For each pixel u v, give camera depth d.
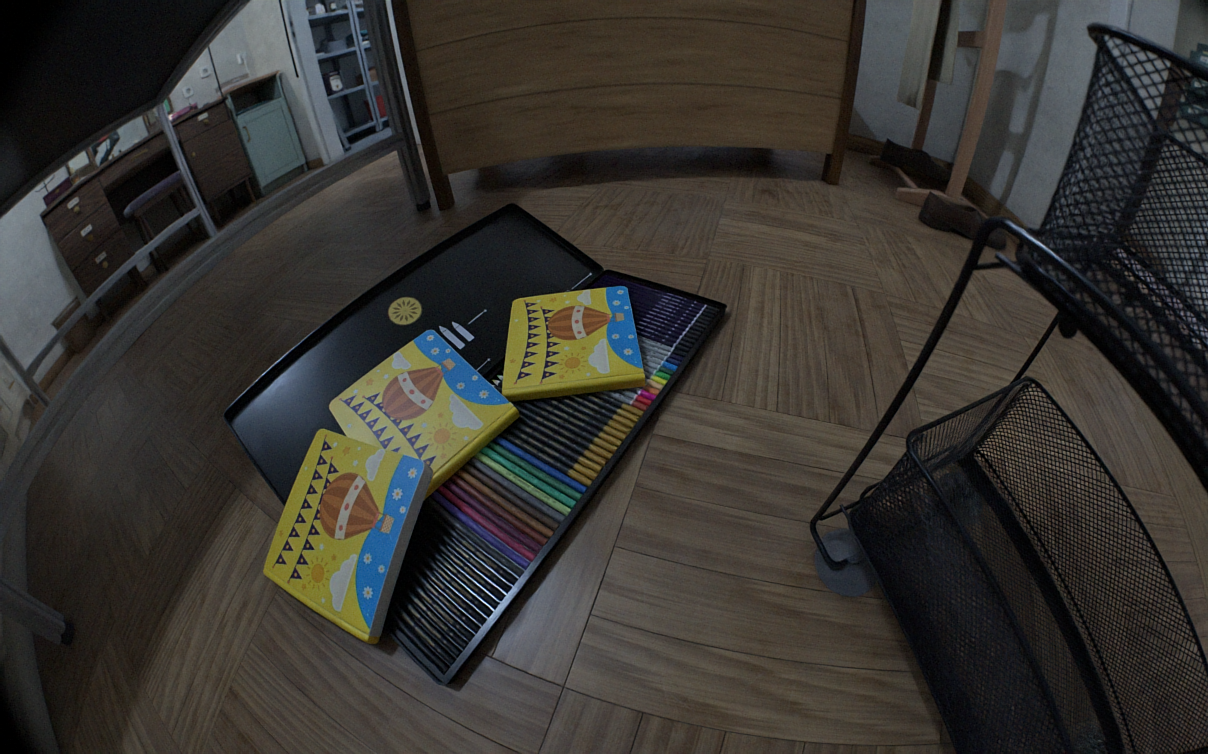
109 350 0.252
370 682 0.227
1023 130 0.651
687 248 0.644
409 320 0.447
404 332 0.438
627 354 0.429
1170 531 0.202
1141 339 0.056
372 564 0.261
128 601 0.207
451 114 0.707
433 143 0.738
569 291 0.555
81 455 0.359
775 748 0.198
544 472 0.360
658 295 0.535
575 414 0.400
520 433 0.385
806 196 0.840
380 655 0.243
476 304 0.492
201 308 0.720
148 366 0.561
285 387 0.352
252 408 0.325
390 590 0.261
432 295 0.474
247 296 0.704
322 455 0.312
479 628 0.260
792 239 0.671
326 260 0.757
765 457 0.366
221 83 1.239
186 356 0.560
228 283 0.798
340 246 0.804
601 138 0.809
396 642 0.242
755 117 0.793
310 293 0.652
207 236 1.391
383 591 0.252
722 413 0.403
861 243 0.673
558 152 0.821
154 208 1.157
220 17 0.438
